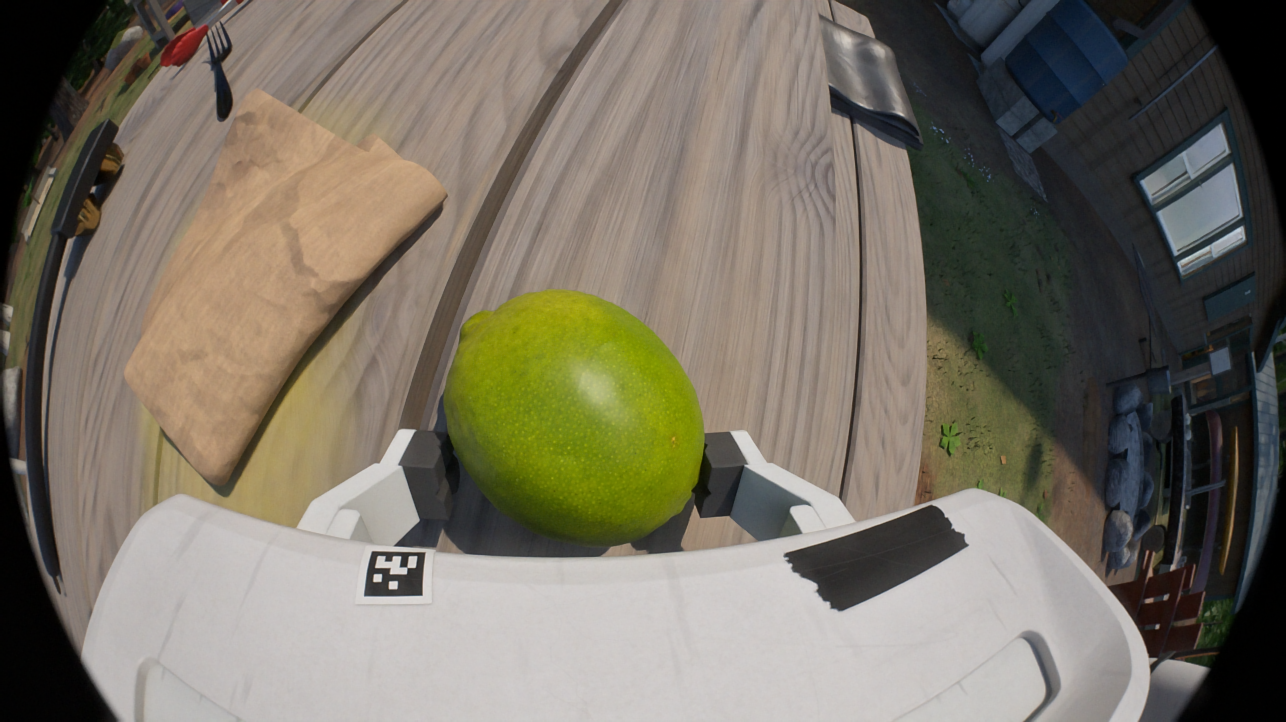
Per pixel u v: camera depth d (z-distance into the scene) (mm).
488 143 147
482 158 145
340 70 147
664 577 54
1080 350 1318
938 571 52
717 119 170
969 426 1028
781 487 86
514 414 72
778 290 152
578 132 155
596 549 119
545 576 52
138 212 103
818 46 210
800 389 143
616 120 160
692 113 169
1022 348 1177
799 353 147
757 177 165
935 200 1251
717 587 52
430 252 132
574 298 89
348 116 141
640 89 168
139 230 99
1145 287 1200
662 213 151
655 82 171
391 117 144
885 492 468
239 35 145
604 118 159
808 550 59
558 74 172
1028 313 1240
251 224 96
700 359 140
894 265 563
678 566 56
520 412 72
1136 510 1197
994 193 1402
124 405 80
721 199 158
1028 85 1322
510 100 155
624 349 82
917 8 2040
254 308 92
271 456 103
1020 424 1085
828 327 152
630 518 78
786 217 162
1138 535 1079
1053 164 1853
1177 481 1052
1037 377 1166
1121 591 517
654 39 181
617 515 77
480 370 76
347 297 114
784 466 135
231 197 117
